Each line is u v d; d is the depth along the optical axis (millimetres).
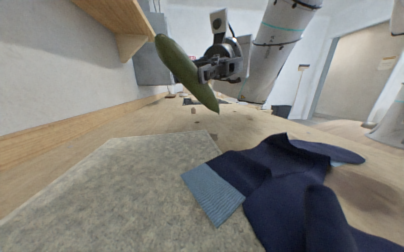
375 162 175
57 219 101
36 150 202
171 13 2223
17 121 193
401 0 272
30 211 108
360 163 173
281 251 77
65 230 93
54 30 258
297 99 3274
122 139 256
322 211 74
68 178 147
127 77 574
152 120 413
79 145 240
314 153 166
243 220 98
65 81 275
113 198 119
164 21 595
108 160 183
